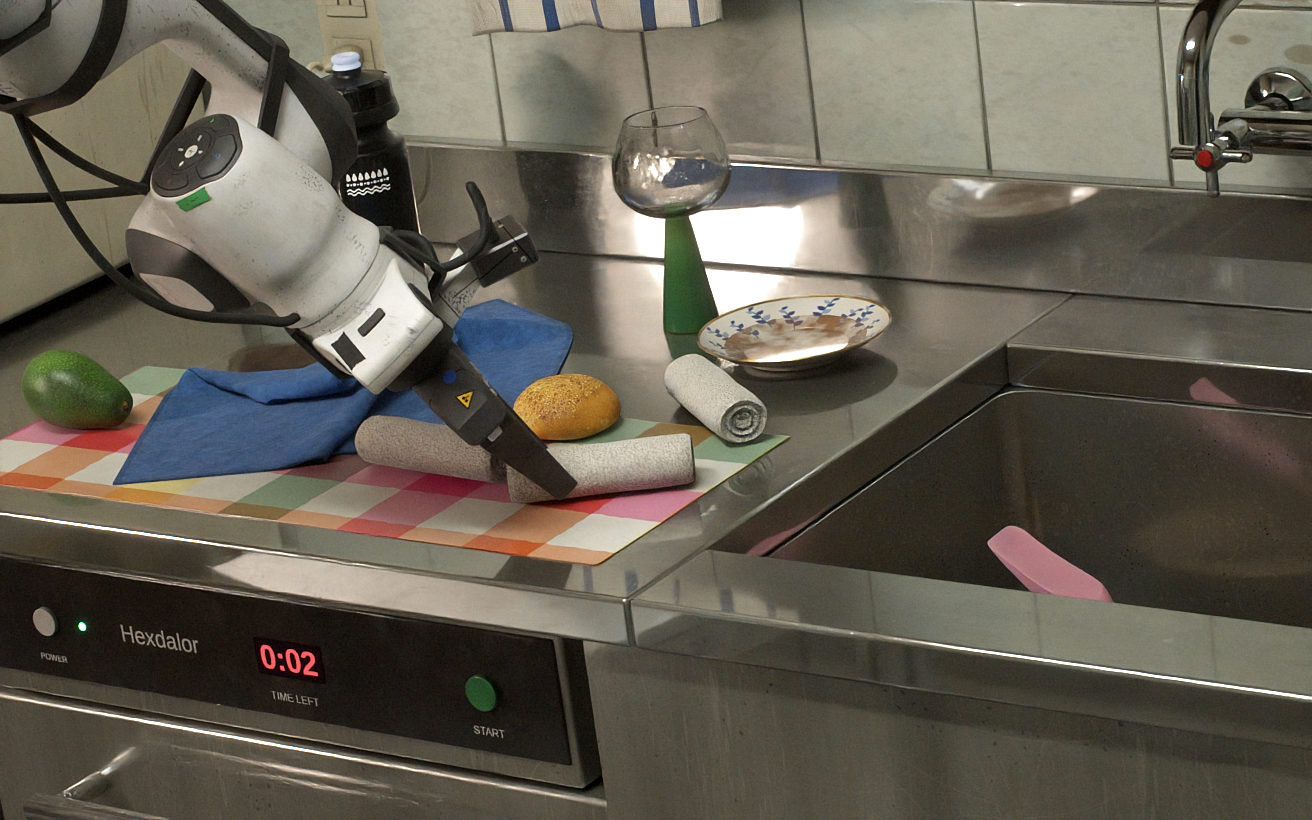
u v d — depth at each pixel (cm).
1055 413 273.7
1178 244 275.6
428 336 238.9
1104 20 275.3
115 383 280.1
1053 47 278.5
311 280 240.2
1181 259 276.0
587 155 303.9
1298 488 264.2
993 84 282.6
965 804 229.1
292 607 260.6
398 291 240.6
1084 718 221.7
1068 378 272.1
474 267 245.5
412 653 255.6
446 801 258.8
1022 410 274.9
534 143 308.2
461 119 313.1
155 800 275.9
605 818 250.9
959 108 285.1
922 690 226.3
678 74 298.8
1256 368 263.0
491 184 310.6
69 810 272.7
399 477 263.3
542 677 249.6
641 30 282.0
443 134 314.8
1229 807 218.1
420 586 246.9
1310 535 264.9
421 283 243.6
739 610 233.2
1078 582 259.9
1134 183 276.4
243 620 263.8
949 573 270.0
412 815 261.2
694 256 284.4
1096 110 278.4
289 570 253.3
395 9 313.0
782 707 234.6
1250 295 273.7
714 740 238.8
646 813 244.3
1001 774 226.7
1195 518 269.8
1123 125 277.5
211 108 250.1
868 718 231.0
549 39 304.9
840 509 257.5
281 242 238.2
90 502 267.0
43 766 281.7
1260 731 213.5
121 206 315.1
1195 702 215.4
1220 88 271.9
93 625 272.9
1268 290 272.8
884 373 271.1
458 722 255.5
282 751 266.4
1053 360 272.3
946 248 287.3
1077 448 273.6
